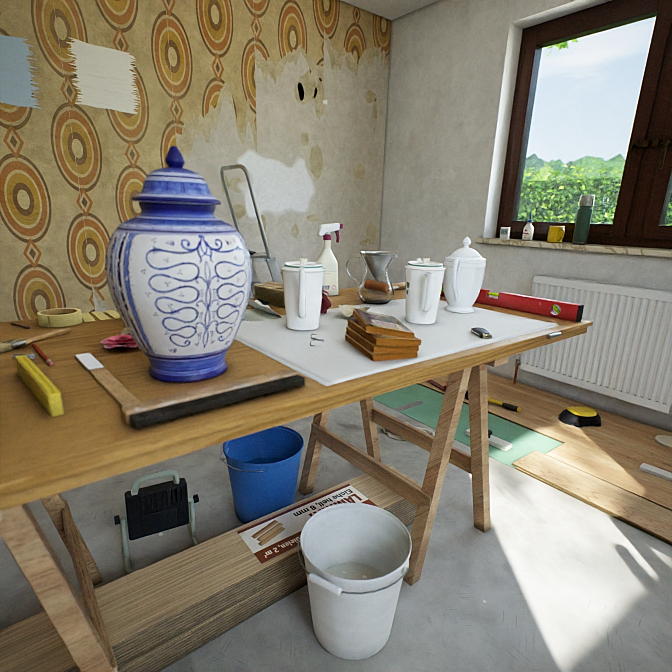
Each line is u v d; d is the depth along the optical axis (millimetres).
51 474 549
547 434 2317
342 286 3741
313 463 1758
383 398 2705
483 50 2907
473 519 1667
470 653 1168
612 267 2504
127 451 599
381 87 3525
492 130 2933
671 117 2319
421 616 1265
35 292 2437
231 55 2780
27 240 2365
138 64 2492
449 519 1662
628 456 2136
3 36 2146
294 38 3002
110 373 847
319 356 996
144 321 755
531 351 2833
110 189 2541
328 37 3152
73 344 1027
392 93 3532
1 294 2351
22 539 679
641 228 2498
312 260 3494
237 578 1203
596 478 1933
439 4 3107
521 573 1429
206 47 2684
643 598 1361
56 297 2501
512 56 2842
